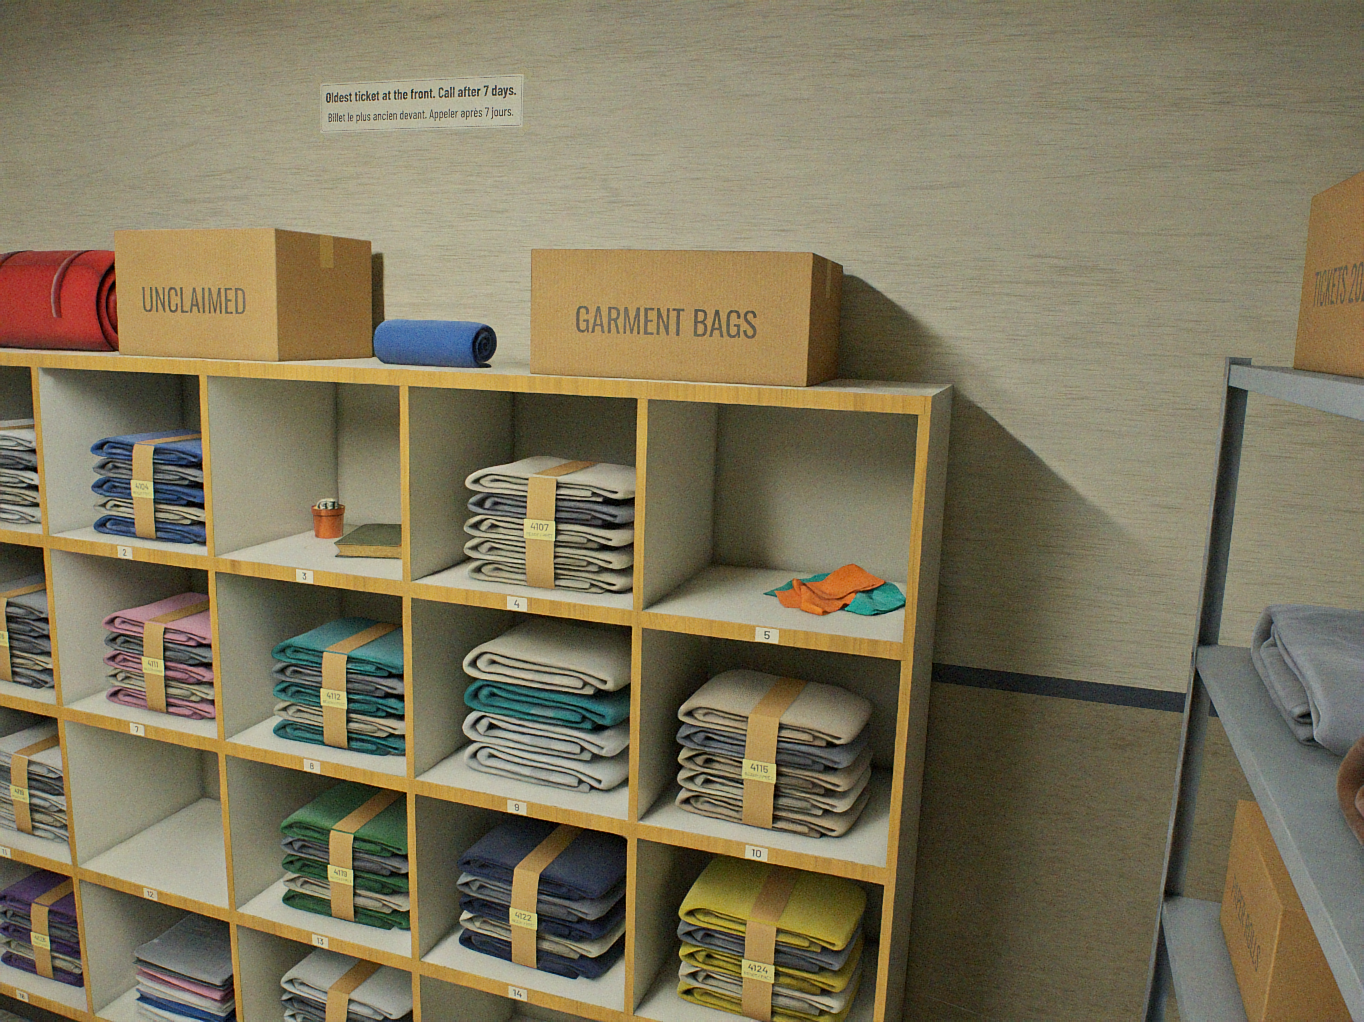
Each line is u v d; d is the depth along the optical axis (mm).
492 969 2104
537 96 2204
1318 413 1831
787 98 2042
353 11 2311
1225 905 1528
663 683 1988
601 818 1932
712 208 2123
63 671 2340
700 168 2118
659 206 2157
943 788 2153
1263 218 1812
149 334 2161
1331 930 799
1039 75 1892
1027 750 2087
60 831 2510
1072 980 2127
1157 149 1849
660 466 1870
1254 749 1155
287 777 2407
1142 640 1985
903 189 2000
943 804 2158
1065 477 1986
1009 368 1988
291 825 2286
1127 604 1984
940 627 2105
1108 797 2050
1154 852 2037
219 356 2111
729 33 2058
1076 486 1982
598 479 1938
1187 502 1923
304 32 2358
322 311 2183
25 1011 2620
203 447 2097
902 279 2026
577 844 2209
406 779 2060
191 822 2656
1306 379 1041
